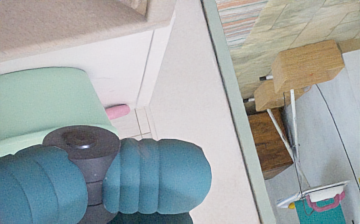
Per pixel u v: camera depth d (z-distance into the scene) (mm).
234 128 1936
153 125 1904
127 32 1200
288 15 4896
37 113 1339
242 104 1931
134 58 1467
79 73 1430
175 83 1939
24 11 1179
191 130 1921
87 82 1441
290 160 7441
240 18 4682
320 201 6406
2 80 1355
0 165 153
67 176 154
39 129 1328
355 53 5918
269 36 5254
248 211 1898
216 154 1916
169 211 164
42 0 1185
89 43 1206
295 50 5762
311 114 6881
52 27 1179
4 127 1326
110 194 160
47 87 1365
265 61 5899
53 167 154
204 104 1935
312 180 7278
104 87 1615
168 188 160
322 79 6090
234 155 1919
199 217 1885
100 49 1363
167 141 166
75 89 1395
